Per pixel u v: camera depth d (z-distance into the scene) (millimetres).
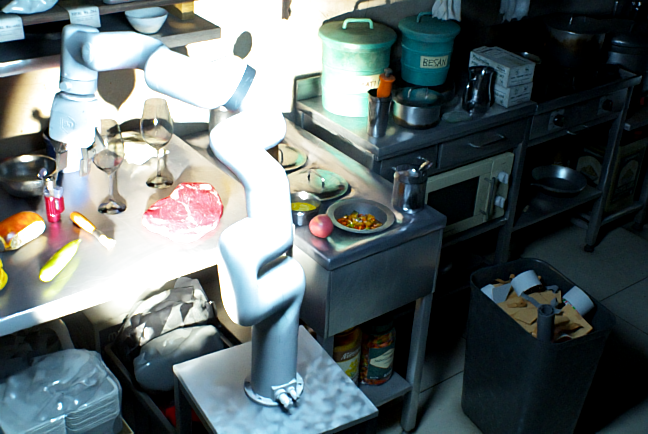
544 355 2335
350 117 2757
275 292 1622
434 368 2962
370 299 2239
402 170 2314
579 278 3508
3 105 2262
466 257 3373
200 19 2178
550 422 2503
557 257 3641
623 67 3427
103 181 2228
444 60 2831
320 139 2671
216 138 1539
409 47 2820
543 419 2476
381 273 2221
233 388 1809
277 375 1744
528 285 2510
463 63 3281
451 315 3237
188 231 2000
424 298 2394
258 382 1766
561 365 2371
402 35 2851
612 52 3418
